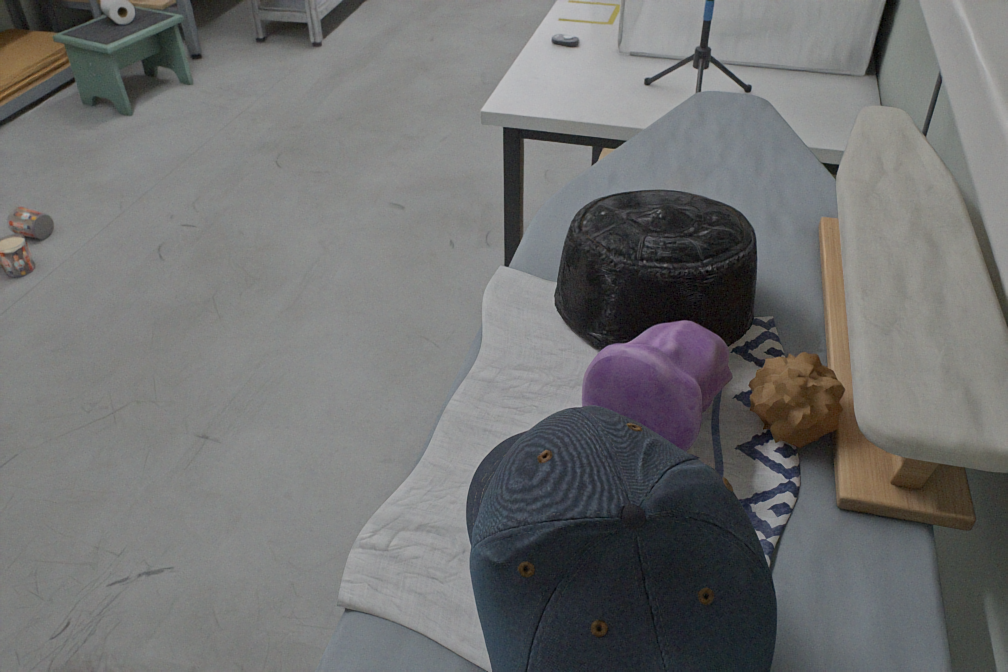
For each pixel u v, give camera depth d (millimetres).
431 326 2197
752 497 619
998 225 180
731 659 455
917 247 675
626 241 704
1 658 1489
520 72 1487
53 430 1920
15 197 2734
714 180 981
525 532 447
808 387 635
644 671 447
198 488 1784
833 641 530
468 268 2398
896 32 1353
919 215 712
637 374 601
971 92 217
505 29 3863
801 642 530
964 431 519
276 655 1488
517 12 4037
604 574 449
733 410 689
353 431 1908
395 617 546
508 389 711
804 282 825
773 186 969
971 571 648
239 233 2553
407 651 528
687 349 640
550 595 451
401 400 1984
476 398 702
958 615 660
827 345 741
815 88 1421
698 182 978
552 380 719
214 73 3504
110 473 1819
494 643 460
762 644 463
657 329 664
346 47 3713
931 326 598
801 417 624
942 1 267
